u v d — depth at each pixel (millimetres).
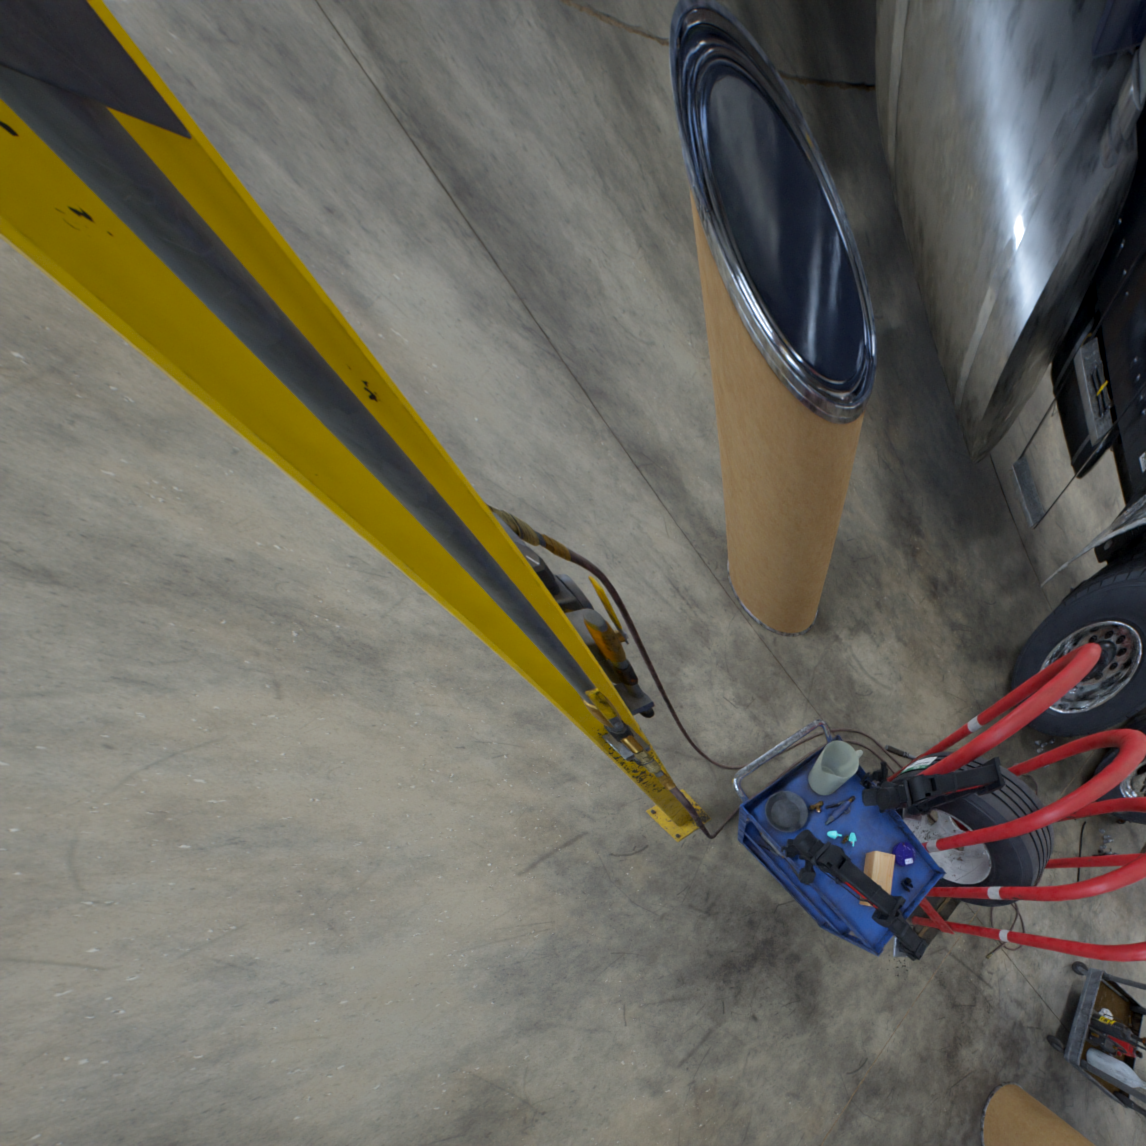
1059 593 3319
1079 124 1658
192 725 1159
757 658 1857
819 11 2420
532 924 1328
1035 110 1664
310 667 1235
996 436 2170
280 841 1169
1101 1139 2679
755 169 1093
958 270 1860
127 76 199
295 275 261
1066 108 1654
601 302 1750
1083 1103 2653
